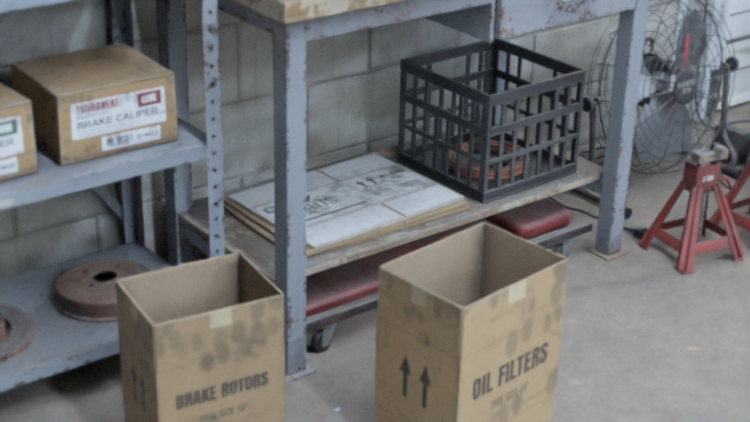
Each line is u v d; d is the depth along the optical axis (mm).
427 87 3294
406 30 3561
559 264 2538
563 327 3139
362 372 2937
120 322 2540
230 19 3199
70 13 2933
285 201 2729
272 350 2517
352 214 3111
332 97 3484
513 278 2676
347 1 2586
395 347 2536
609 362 3001
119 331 2558
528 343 2552
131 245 3186
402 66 3350
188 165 3120
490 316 2432
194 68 3186
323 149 3528
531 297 2507
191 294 2613
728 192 3606
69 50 2963
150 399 2464
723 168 3983
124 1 2959
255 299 2604
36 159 2656
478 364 2456
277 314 2490
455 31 3674
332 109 3498
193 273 2596
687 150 4100
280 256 2801
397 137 3682
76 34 2960
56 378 2885
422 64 3393
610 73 3649
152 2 3051
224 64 3236
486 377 2489
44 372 2701
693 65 3900
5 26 2849
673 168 4032
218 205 2822
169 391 2433
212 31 2657
